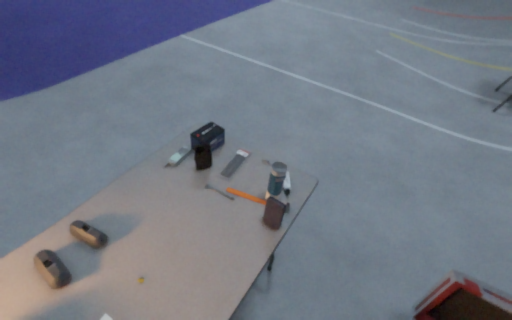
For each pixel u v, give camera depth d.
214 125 1.408
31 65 3.369
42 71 3.296
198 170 1.307
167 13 5.129
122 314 0.846
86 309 0.848
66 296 0.871
